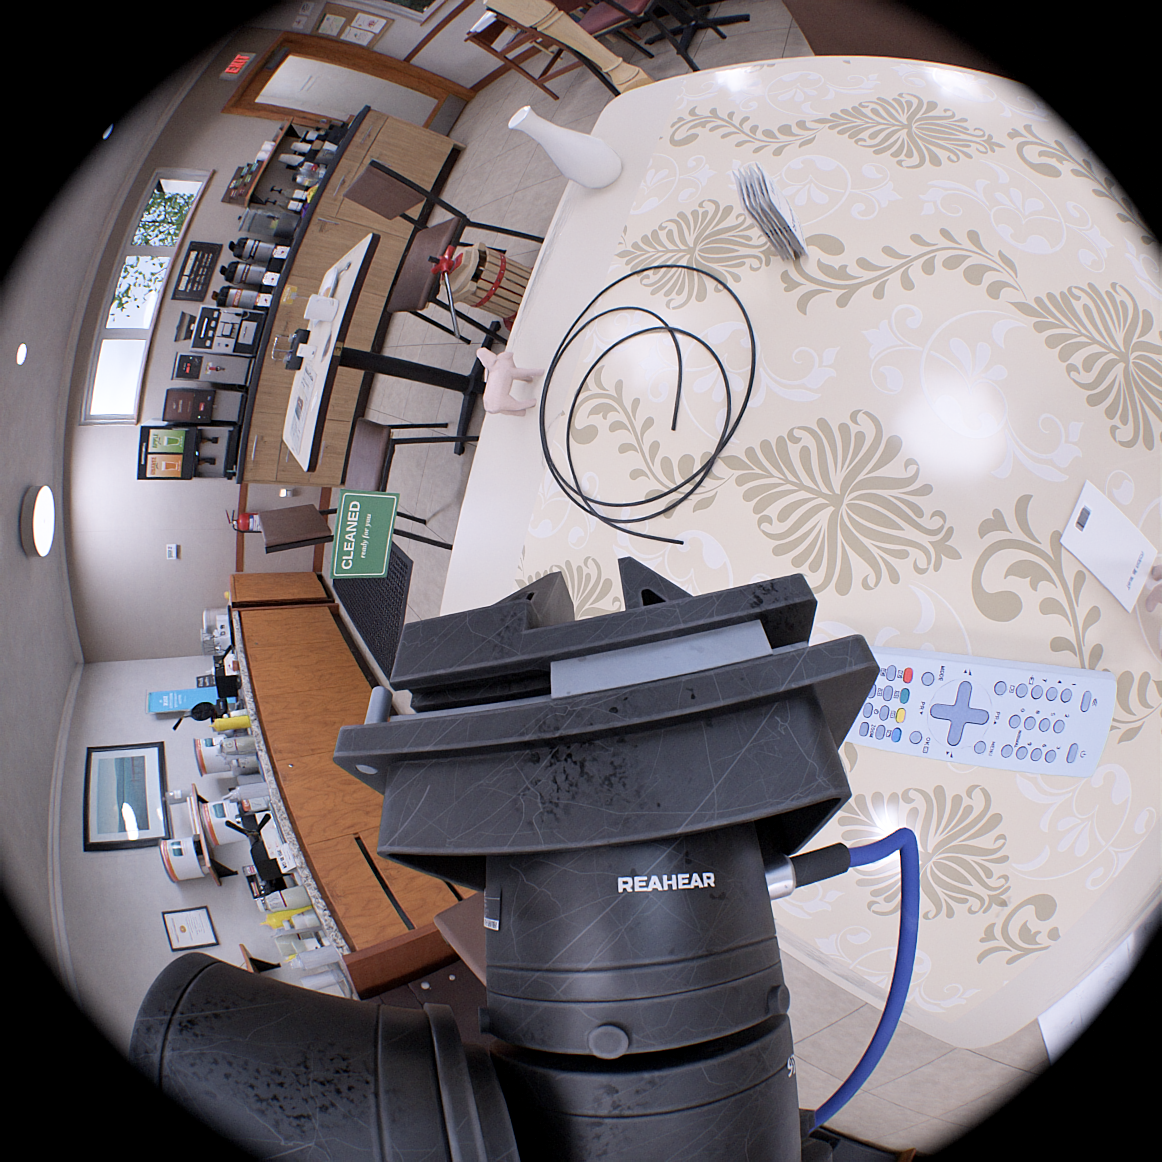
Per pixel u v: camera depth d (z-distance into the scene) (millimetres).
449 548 1782
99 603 2032
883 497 209
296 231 1789
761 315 247
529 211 1562
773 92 190
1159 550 85
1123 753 96
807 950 226
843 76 141
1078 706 115
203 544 2689
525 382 412
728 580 279
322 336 1137
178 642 2739
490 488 452
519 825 63
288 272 1863
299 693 2175
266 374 2129
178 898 1177
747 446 265
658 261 297
